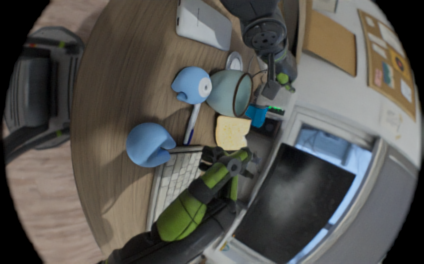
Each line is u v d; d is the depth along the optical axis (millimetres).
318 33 353
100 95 96
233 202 88
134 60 111
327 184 293
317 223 292
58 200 371
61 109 254
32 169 208
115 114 118
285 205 369
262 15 93
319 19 329
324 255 367
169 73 156
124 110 125
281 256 343
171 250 57
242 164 101
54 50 142
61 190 399
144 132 118
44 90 144
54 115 219
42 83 127
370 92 289
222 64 246
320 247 396
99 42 71
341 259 278
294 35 477
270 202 401
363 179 338
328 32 332
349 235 307
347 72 361
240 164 98
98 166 116
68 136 305
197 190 79
